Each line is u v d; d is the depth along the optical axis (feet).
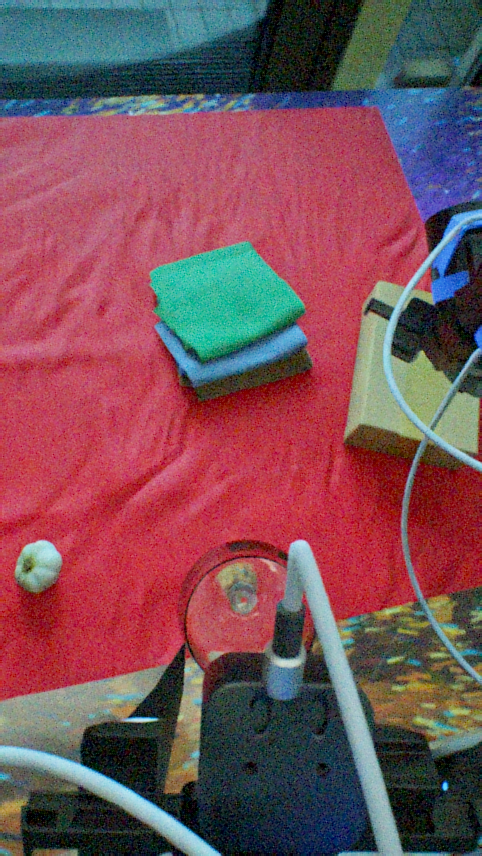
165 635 2.260
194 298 2.664
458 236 1.702
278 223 2.993
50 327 2.605
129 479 2.430
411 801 0.836
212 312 2.643
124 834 0.813
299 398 2.685
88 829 0.811
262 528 2.459
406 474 2.640
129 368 2.601
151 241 2.836
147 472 2.459
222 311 2.652
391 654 2.375
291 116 3.248
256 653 0.684
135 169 2.962
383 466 2.640
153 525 2.391
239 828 0.608
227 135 3.131
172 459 2.495
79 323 2.627
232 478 2.506
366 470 2.620
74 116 3.010
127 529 2.359
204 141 3.092
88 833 0.810
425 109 3.438
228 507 2.465
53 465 2.406
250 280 2.748
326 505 2.537
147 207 2.898
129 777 0.847
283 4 4.279
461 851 0.848
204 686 0.650
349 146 3.243
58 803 0.840
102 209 2.852
